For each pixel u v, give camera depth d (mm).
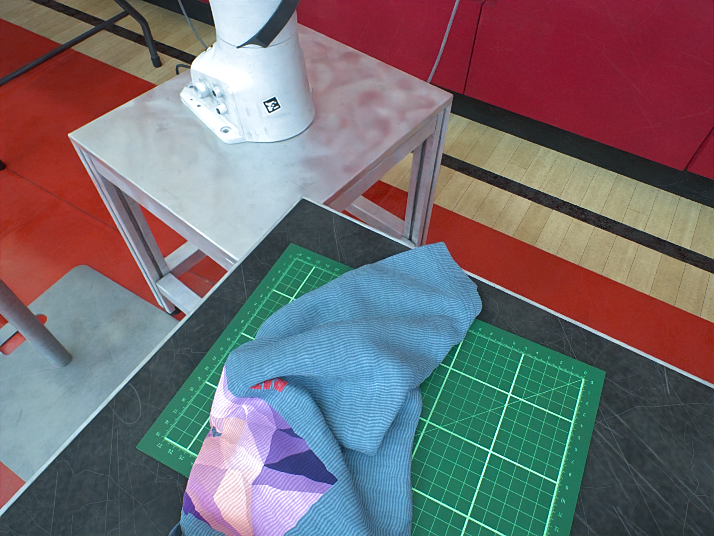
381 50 1543
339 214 525
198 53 1805
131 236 926
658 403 407
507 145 1534
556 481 367
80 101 1625
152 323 1137
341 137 779
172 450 376
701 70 1138
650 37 1146
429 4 1364
